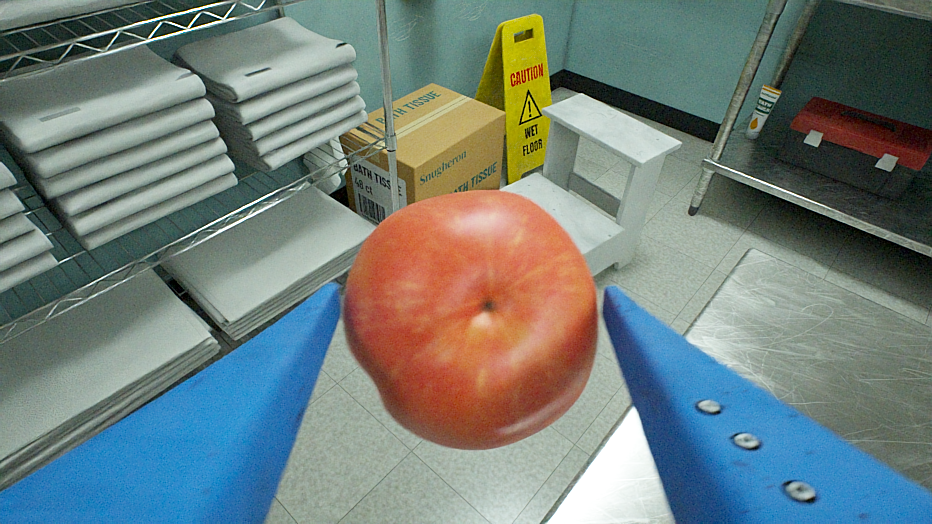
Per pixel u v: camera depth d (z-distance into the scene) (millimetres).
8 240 970
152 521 78
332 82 1304
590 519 417
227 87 1179
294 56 1261
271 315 1495
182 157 1114
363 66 1860
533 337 143
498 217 153
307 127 1312
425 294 142
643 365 123
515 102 2102
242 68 1212
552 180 1913
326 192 1791
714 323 567
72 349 1287
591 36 2701
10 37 1123
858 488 83
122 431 96
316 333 139
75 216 1028
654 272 1894
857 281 1882
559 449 1397
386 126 1421
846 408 495
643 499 429
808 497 81
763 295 598
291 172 1843
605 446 462
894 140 1731
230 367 116
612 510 422
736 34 2257
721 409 102
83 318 1358
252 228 1633
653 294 1815
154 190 1099
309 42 1344
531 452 1389
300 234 1617
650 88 2630
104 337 1315
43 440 1139
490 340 142
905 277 1902
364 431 1423
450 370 140
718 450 92
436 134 1741
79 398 1191
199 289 1442
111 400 1236
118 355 1277
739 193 2257
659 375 115
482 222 150
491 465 1361
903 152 1706
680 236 2042
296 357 124
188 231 1652
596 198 1905
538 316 144
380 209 1843
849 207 1763
